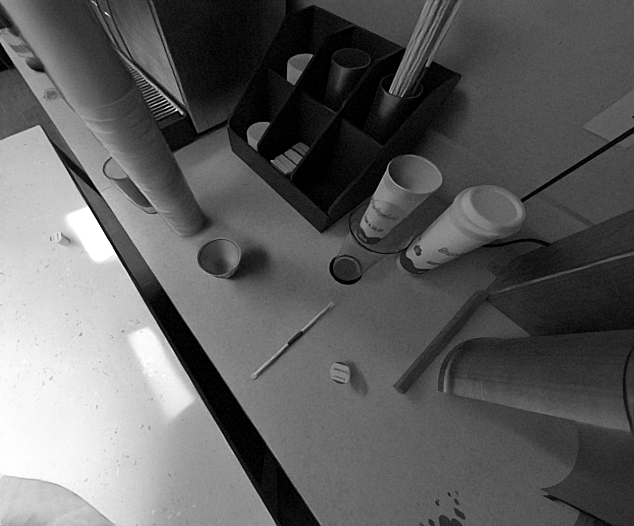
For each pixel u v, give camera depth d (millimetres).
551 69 295
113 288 526
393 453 308
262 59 433
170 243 444
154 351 469
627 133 234
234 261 403
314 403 332
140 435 410
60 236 553
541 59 297
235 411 909
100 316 499
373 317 384
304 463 304
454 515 282
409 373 334
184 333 1035
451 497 289
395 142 347
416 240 364
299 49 465
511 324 380
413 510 284
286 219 468
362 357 358
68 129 584
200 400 433
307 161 414
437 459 305
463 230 273
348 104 368
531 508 285
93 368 456
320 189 491
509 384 247
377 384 343
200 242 445
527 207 382
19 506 370
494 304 386
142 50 494
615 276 249
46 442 406
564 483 292
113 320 496
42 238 582
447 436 316
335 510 284
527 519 281
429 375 348
